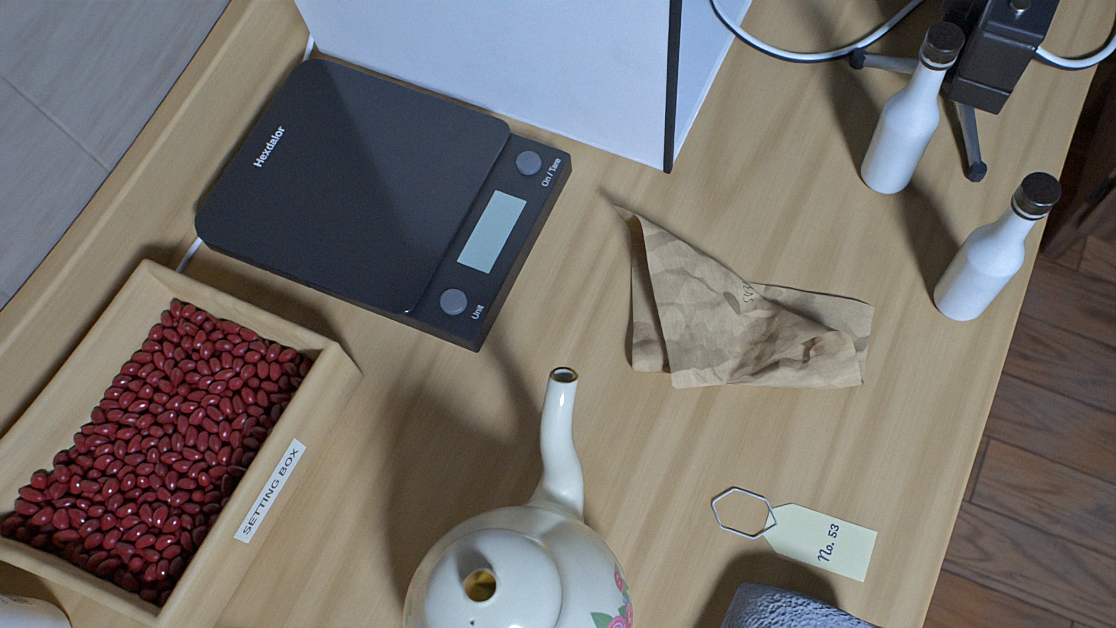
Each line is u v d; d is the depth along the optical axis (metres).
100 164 0.503
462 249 0.532
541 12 0.483
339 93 0.562
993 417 1.339
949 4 0.528
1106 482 1.307
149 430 0.498
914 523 0.504
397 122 0.555
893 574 0.495
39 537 0.476
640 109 0.529
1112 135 1.237
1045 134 0.591
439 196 0.538
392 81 0.602
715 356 0.515
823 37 0.616
